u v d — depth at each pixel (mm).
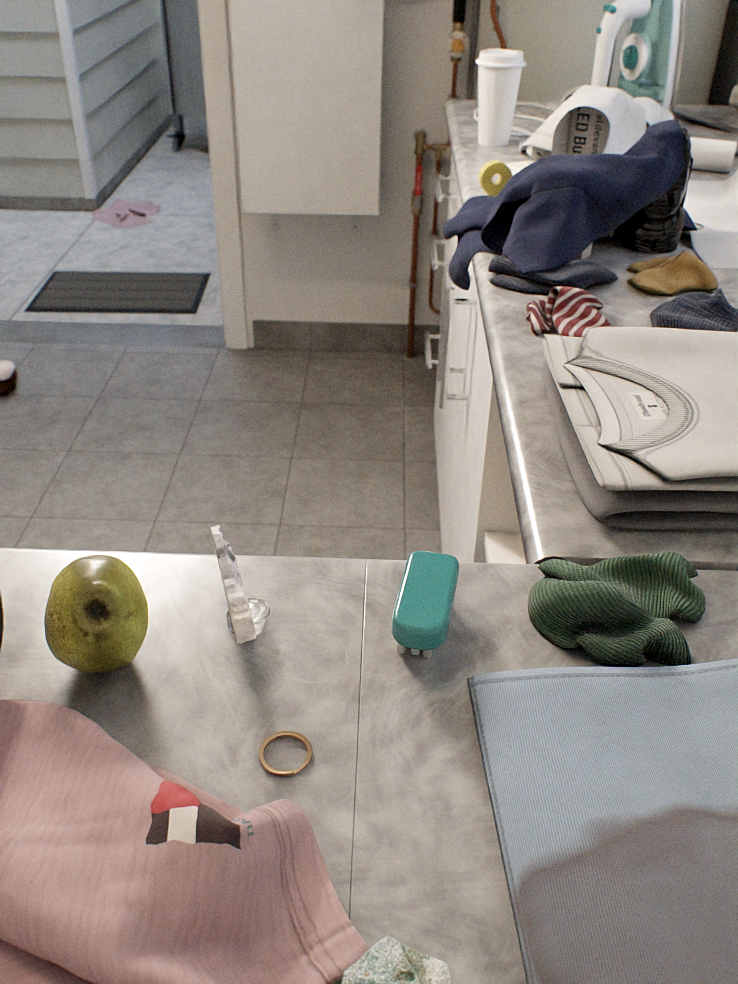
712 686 535
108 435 2515
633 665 563
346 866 456
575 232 1084
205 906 402
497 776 491
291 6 2251
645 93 1749
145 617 547
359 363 2899
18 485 2310
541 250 1079
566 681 542
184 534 2154
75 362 2873
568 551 668
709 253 1181
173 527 2175
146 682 556
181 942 395
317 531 2171
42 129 3898
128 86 4558
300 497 2286
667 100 1703
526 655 580
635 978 394
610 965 400
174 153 4910
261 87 2359
